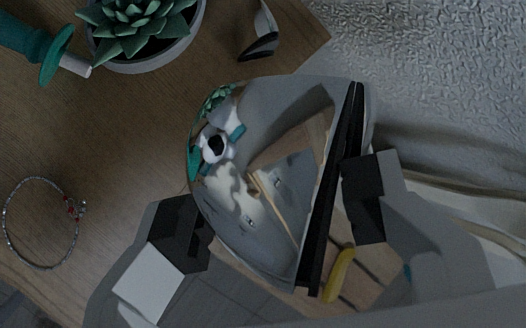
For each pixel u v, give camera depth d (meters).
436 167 0.383
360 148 0.095
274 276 0.078
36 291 0.200
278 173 0.084
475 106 0.237
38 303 0.202
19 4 0.143
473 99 0.232
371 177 0.078
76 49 0.167
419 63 0.242
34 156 0.175
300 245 0.079
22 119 0.161
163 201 0.089
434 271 0.059
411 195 0.072
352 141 0.093
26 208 0.181
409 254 0.077
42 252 0.198
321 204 0.083
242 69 0.239
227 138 0.091
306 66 0.395
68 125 0.186
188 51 0.216
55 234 0.202
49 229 0.198
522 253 0.395
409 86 0.280
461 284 0.056
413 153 0.398
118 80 0.197
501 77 0.190
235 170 0.086
